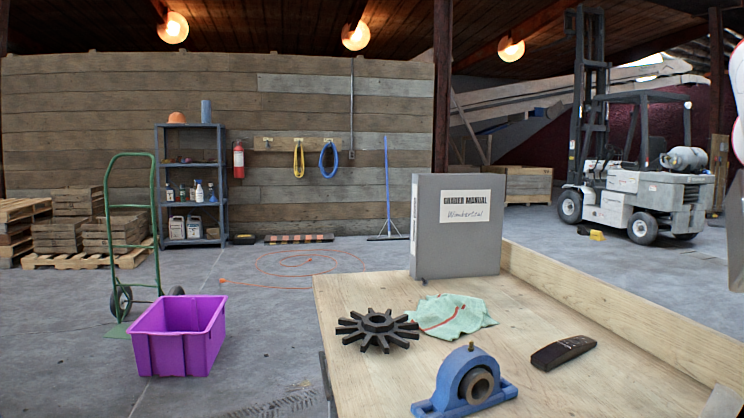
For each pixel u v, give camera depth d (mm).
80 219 4004
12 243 3540
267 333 2525
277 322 2688
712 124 6565
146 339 1931
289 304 3001
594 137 16288
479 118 10334
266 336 2484
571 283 850
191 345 1965
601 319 756
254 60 4748
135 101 4530
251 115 4828
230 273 3703
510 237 5306
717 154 6509
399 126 5224
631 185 5043
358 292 950
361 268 3904
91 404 1683
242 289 3296
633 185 5009
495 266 1079
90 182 4540
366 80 5055
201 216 4866
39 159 4372
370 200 5282
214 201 4561
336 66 4955
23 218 3905
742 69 281
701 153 4495
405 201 5383
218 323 2267
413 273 1049
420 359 649
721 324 2439
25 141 4309
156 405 1734
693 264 3908
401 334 698
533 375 593
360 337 692
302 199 5095
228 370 2078
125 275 3541
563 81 10662
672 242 4923
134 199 4677
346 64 4977
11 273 3379
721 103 6478
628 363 607
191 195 4661
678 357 573
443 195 1019
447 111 5395
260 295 3172
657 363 598
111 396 1764
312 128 4998
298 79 4883
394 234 5425
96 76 4396
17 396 1630
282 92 4872
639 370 583
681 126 12961
